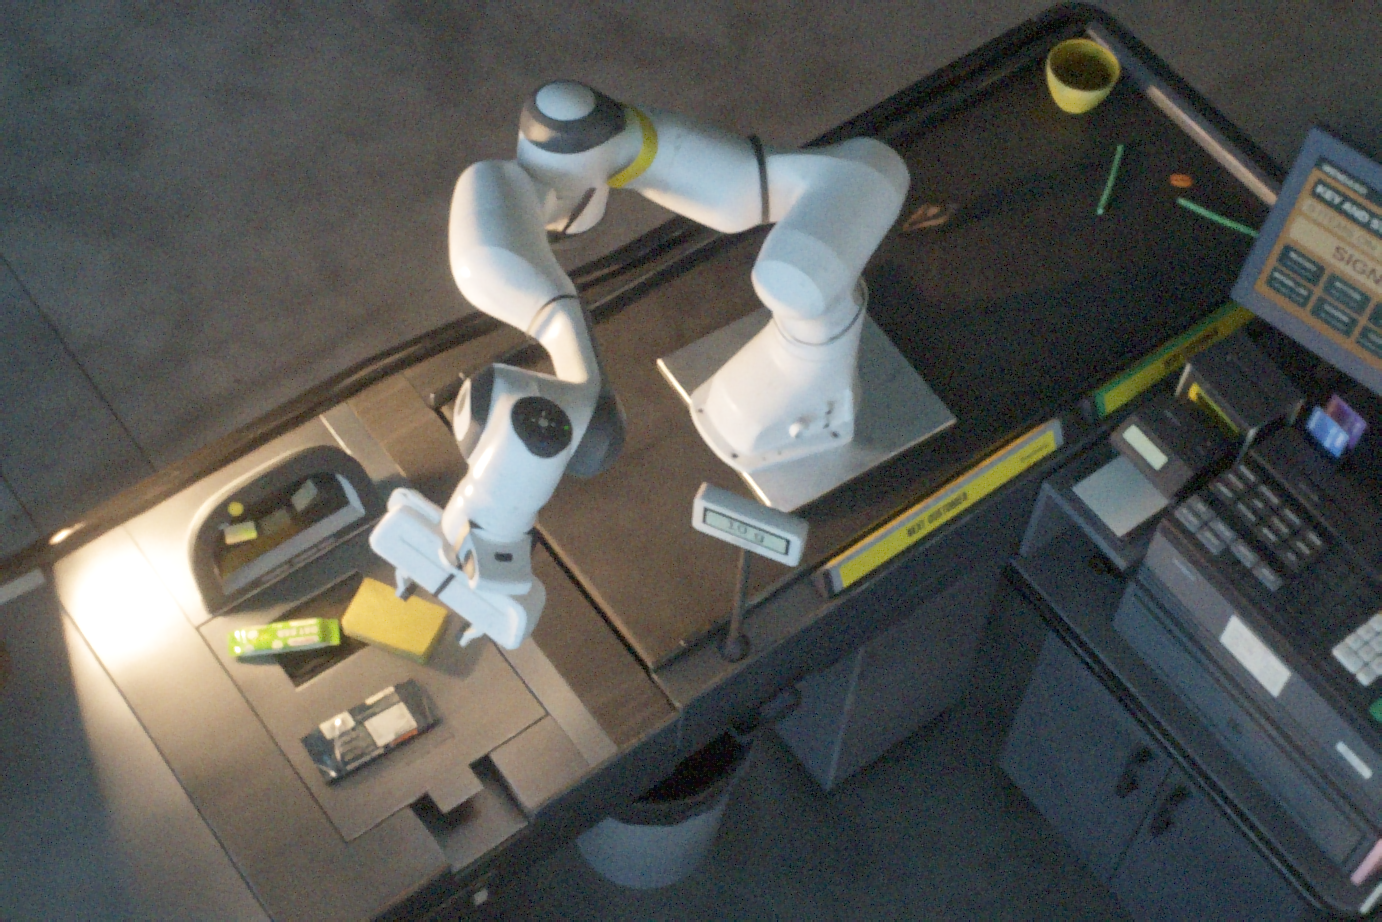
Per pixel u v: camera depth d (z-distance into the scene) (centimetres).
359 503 267.2
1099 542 272.9
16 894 241.9
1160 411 272.7
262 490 258.5
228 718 253.7
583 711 256.2
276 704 254.9
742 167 251.0
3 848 244.7
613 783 258.5
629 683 258.5
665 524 270.7
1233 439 274.3
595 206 256.7
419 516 232.7
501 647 260.3
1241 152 306.0
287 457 259.1
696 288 291.0
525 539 228.1
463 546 226.0
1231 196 304.0
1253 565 259.0
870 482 275.4
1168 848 305.1
